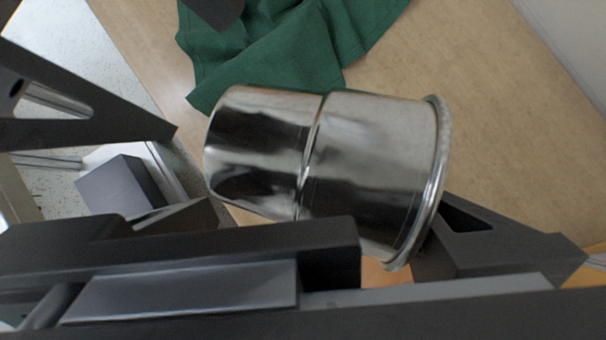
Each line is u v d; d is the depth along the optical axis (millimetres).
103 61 1046
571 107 268
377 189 73
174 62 266
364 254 91
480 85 269
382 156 72
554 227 258
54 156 772
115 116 52
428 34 272
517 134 265
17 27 1053
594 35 244
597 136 266
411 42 271
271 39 225
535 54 272
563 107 268
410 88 267
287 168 81
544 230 258
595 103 277
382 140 74
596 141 266
